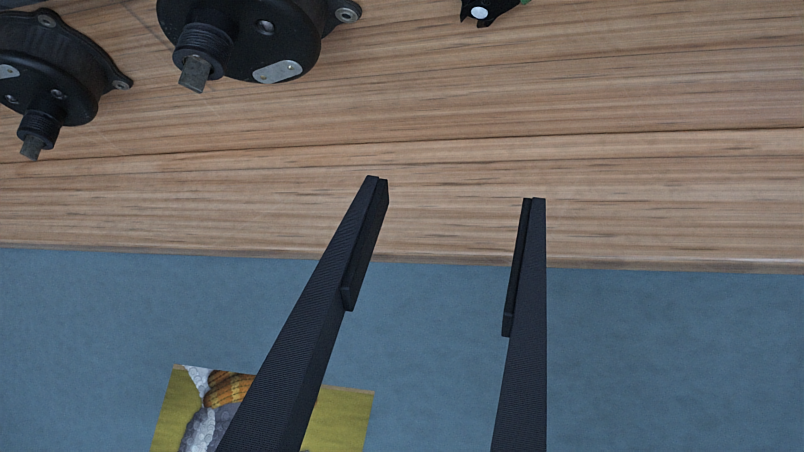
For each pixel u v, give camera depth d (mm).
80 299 519
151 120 477
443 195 410
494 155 408
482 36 335
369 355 409
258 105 433
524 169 397
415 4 324
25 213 557
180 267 492
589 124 384
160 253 496
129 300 499
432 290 410
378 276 427
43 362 509
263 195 463
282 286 452
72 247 528
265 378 135
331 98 411
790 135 345
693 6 289
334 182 445
